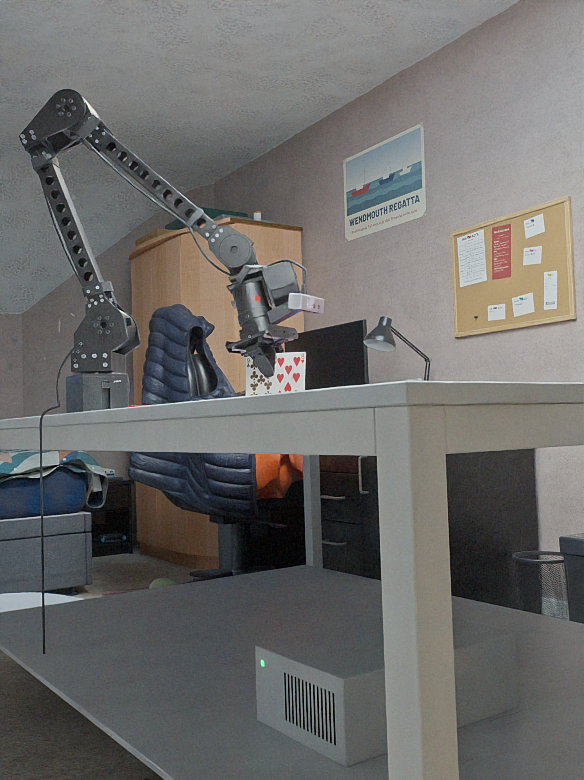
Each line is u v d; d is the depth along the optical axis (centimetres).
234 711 141.3
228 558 377.6
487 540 277.6
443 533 69.5
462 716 131.0
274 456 300.6
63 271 532.7
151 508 453.6
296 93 384.6
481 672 134.2
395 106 366.1
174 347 309.3
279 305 136.6
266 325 134.6
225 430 93.6
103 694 152.7
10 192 475.6
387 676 70.0
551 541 291.7
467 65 327.7
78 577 359.2
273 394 83.4
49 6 299.5
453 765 68.5
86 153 457.8
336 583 253.2
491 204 316.6
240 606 224.7
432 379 345.1
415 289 354.4
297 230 426.0
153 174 138.9
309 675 124.1
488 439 73.6
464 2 306.0
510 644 138.8
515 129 306.3
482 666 134.4
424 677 67.2
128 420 114.8
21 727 199.9
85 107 138.4
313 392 77.5
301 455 309.3
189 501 308.8
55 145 146.1
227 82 370.1
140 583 385.0
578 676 154.5
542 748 121.2
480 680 133.9
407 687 67.9
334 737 118.7
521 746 122.2
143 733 132.3
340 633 143.3
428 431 69.2
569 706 138.6
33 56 338.7
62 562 355.4
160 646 185.5
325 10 308.7
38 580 349.2
